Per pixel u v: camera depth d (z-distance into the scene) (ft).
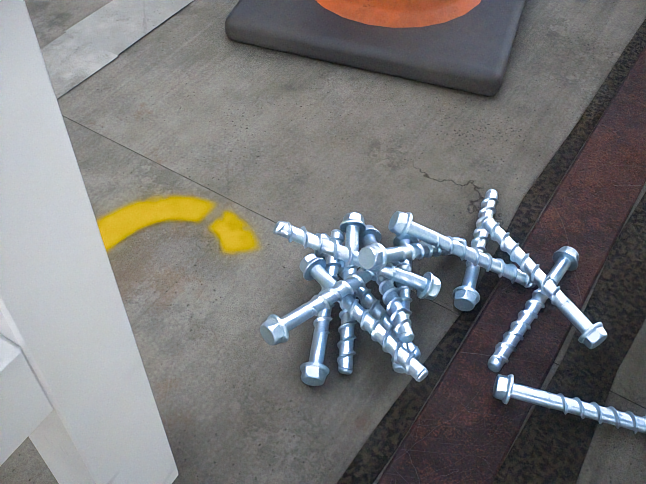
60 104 2.272
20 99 0.705
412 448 1.554
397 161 2.130
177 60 2.423
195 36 2.510
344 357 1.662
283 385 1.659
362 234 1.880
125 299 1.804
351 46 2.341
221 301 1.805
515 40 2.521
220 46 2.476
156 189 2.045
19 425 0.920
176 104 2.280
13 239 0.775
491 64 2.276
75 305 0.919
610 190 2.051
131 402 1.153
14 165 0.733
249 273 1.861
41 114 0.736
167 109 2.264
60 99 2.287
